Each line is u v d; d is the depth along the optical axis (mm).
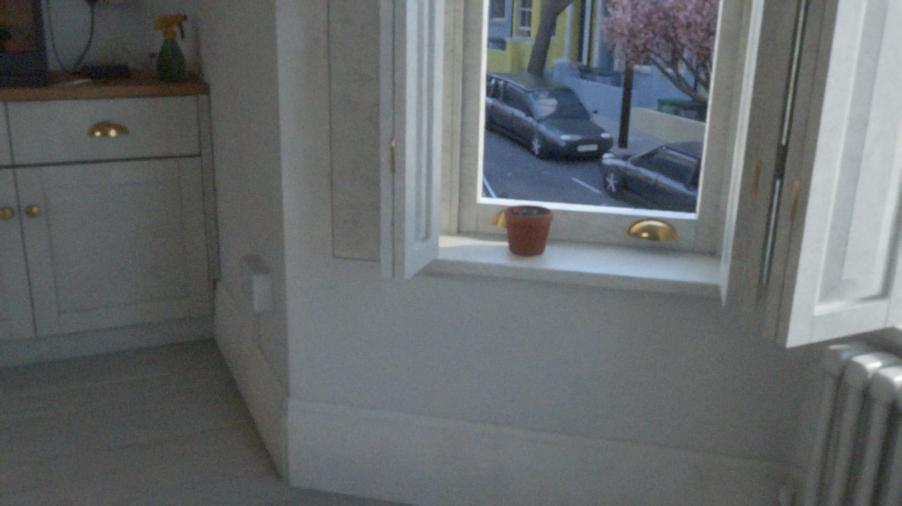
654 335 1619
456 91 1691
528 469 1736
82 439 2043
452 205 1762
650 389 1652
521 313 1664
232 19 1968
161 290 2474
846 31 1123
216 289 2524
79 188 2305
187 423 2126
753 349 1585
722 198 1641
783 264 1238
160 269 2455
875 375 1294
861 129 1191
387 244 1477
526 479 1744
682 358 1620
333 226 1696
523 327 1672
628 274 1565
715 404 1632
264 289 1878
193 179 2412
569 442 1708
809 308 1247
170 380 2346
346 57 1585
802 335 1257
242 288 1986
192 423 2127
